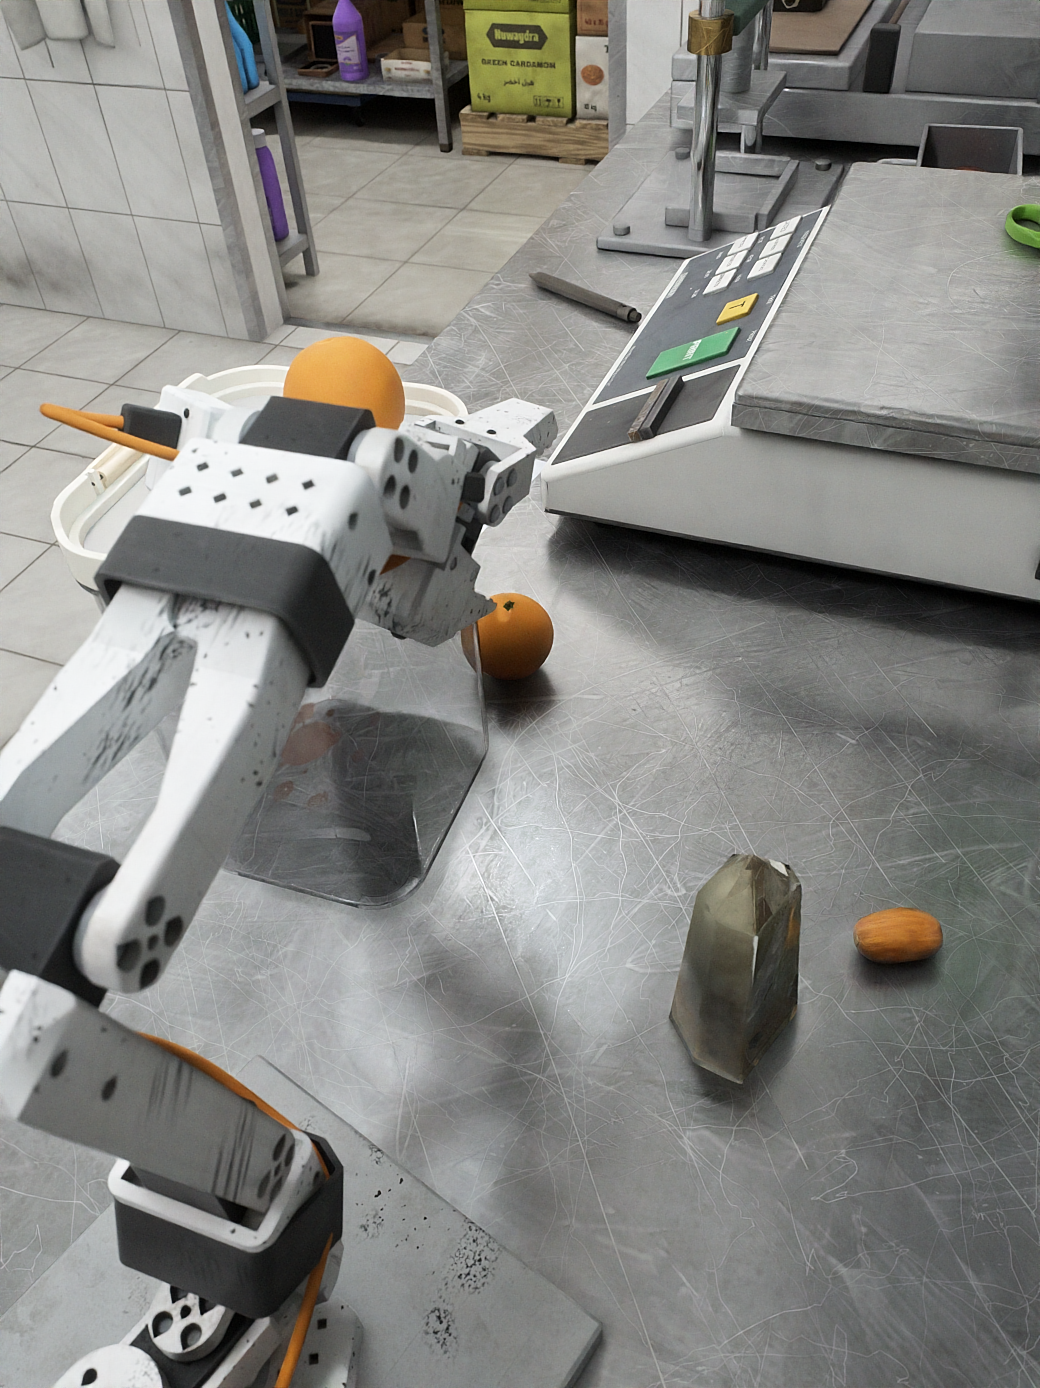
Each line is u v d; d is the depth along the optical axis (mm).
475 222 3430
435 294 3085
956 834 558
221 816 246
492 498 372
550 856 562
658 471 687
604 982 509
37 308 3154
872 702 627
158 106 2583
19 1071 202
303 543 262
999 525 626
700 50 934
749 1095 467
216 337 2969
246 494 274
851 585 700
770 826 568
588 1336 392
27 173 2851
